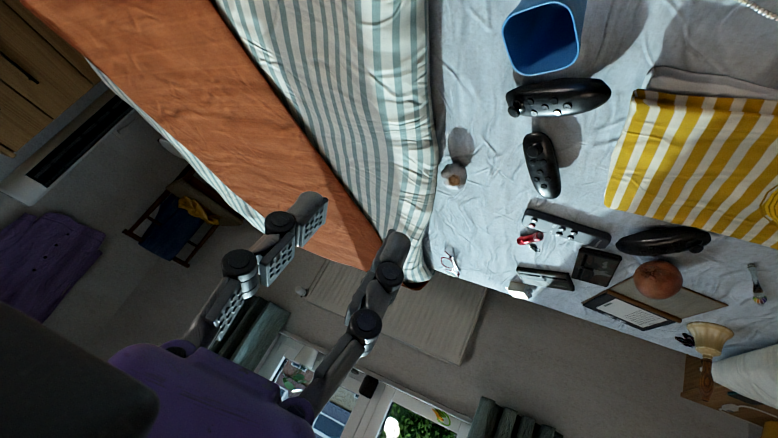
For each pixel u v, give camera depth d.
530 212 0.691
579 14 0.310
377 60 0.411
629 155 0.449
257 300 2.061
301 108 0.629
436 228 0.944
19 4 1.391
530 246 0.811
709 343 0.767
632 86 0.419
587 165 0.547
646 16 0.356
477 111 0.548
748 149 0.386
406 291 2.065
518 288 0.999
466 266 1.072
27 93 1.477
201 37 0.557
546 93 0.434
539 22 0.373
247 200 1.150
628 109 0.444
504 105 0.518
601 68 0.416
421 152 0.600
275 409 0.100
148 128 2.345
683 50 0.367
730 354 0.854
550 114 0.454
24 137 1.504
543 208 0.683
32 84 1.483
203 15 0.513
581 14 0.317
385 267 0.154
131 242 2.443
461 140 0.617
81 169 2.082
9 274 1.889
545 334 1.899
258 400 0.100
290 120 0.651
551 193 0.572
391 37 0.385
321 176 0.792
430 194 0.704
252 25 0.496
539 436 1.531
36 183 1.680
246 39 0.527
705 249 0.594
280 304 2.276
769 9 0.314
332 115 0.593
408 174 0.661
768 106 0.353
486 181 0.686
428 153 0.605
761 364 0.706
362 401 1.965
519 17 0.347
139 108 0.896
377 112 0.497
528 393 1.771
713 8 0.329
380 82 0.441
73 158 1.859
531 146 0.517
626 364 1.760
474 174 0.683
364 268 1.260
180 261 2.397
